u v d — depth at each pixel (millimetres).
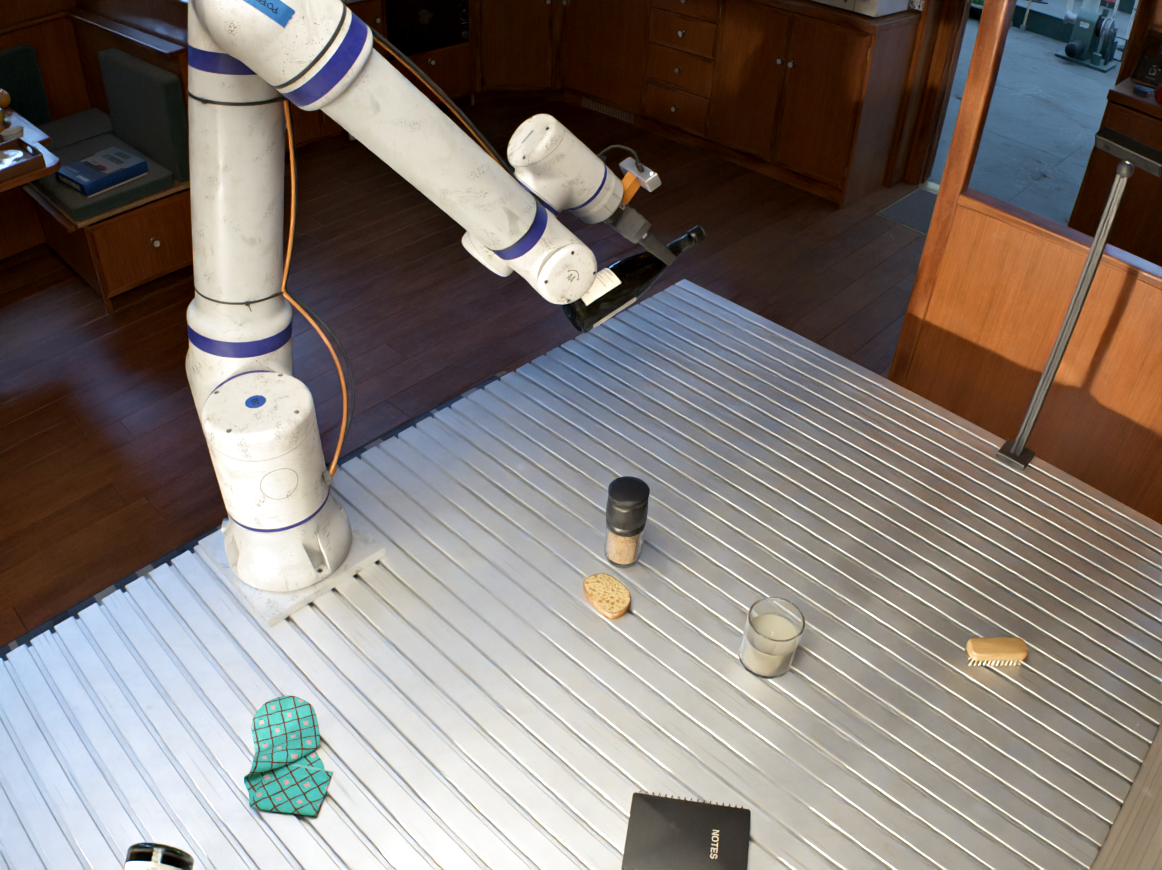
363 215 3992
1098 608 1360
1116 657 1290
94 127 3647
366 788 1106
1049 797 1099
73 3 3679
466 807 1087
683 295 2064
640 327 1952
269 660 1245
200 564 1379
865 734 1183
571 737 1173
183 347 3150
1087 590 1391
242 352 1271
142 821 1035
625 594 1351
